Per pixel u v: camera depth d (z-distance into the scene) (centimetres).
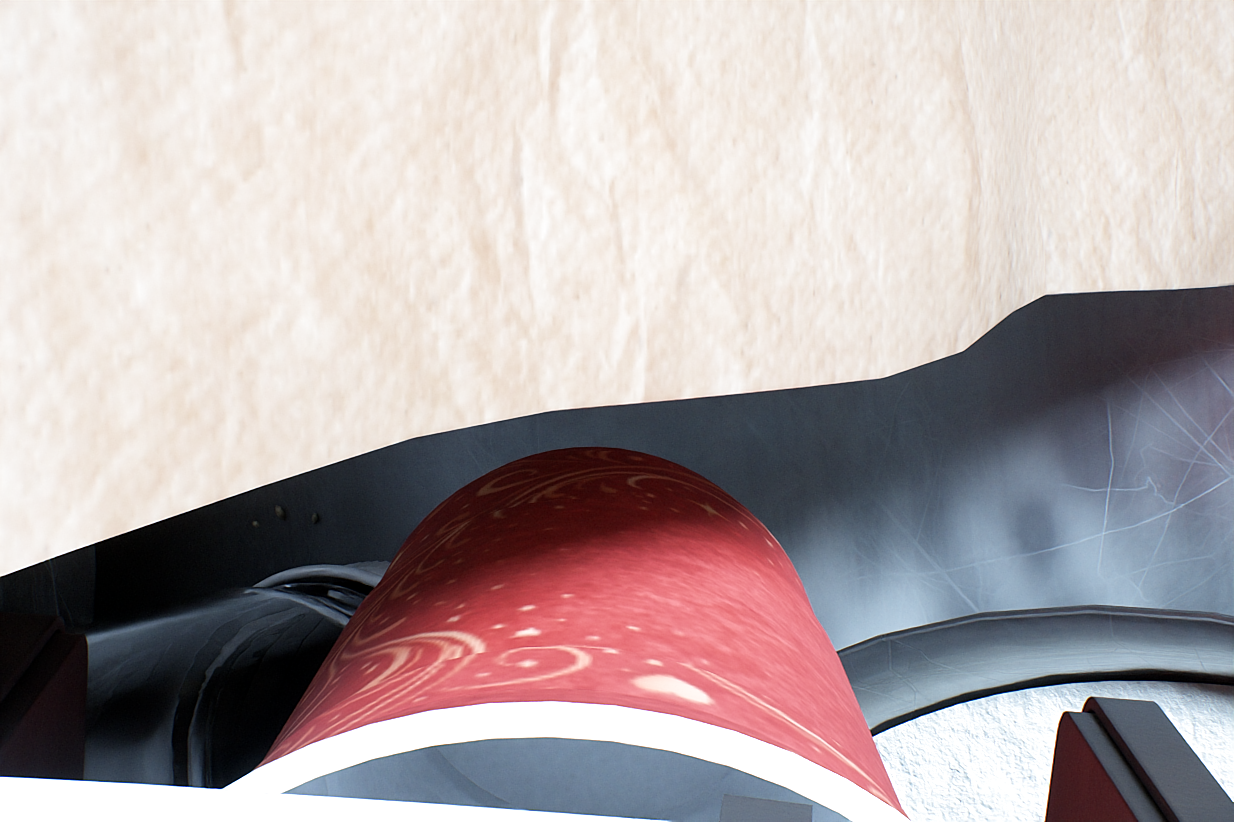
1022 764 30.1
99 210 11.0
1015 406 31.6
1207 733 28.5
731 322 16.3
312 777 15.0
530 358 14.5
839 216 17.6
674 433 34.9
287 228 12.4
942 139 18.9
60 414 10.8
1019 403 31.5
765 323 16.7
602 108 15.0
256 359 12.2
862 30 17.8
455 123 13.6
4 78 10.3
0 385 10.4
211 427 11.8
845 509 33.3
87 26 10.8
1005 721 30.1
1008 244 20.6
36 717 16.1
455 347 13.8
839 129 17.6
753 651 19.2
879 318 18.2
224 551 40.7
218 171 11.8
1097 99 23.1
